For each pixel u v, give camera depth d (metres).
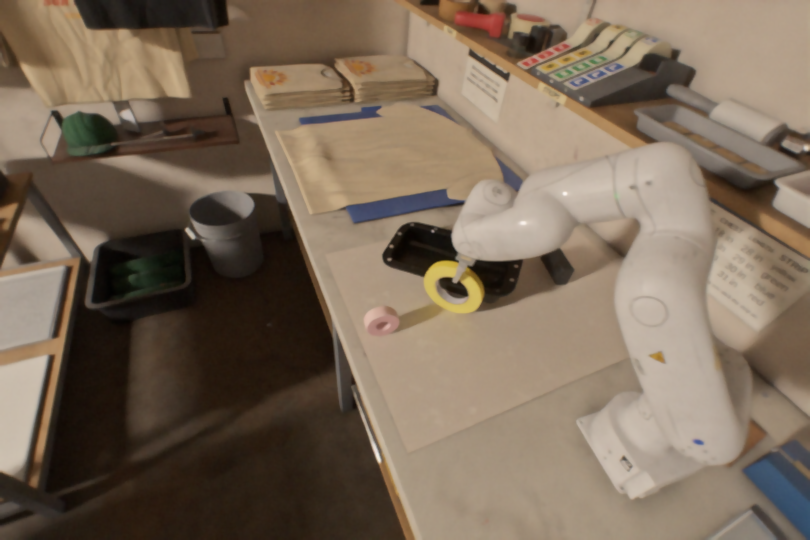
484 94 1.451
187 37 1.449
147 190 1.887
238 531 1.282
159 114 1.689
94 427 1.472
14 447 1.247
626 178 0.418
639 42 0.785
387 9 1.775
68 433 1.449
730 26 0.730
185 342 1.764
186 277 1.817
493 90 1.399
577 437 0.687
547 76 0.809
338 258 0.954
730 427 0.402
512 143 1.374
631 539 0.583
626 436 0.618
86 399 1.544
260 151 1.984
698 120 0.676
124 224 1.954
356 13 1.735
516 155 1.369
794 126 0.680
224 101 1.756
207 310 1.900
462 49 1.513
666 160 0.396
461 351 0.792
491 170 1.300
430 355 0.779
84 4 1.183
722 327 0.870
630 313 0.394
